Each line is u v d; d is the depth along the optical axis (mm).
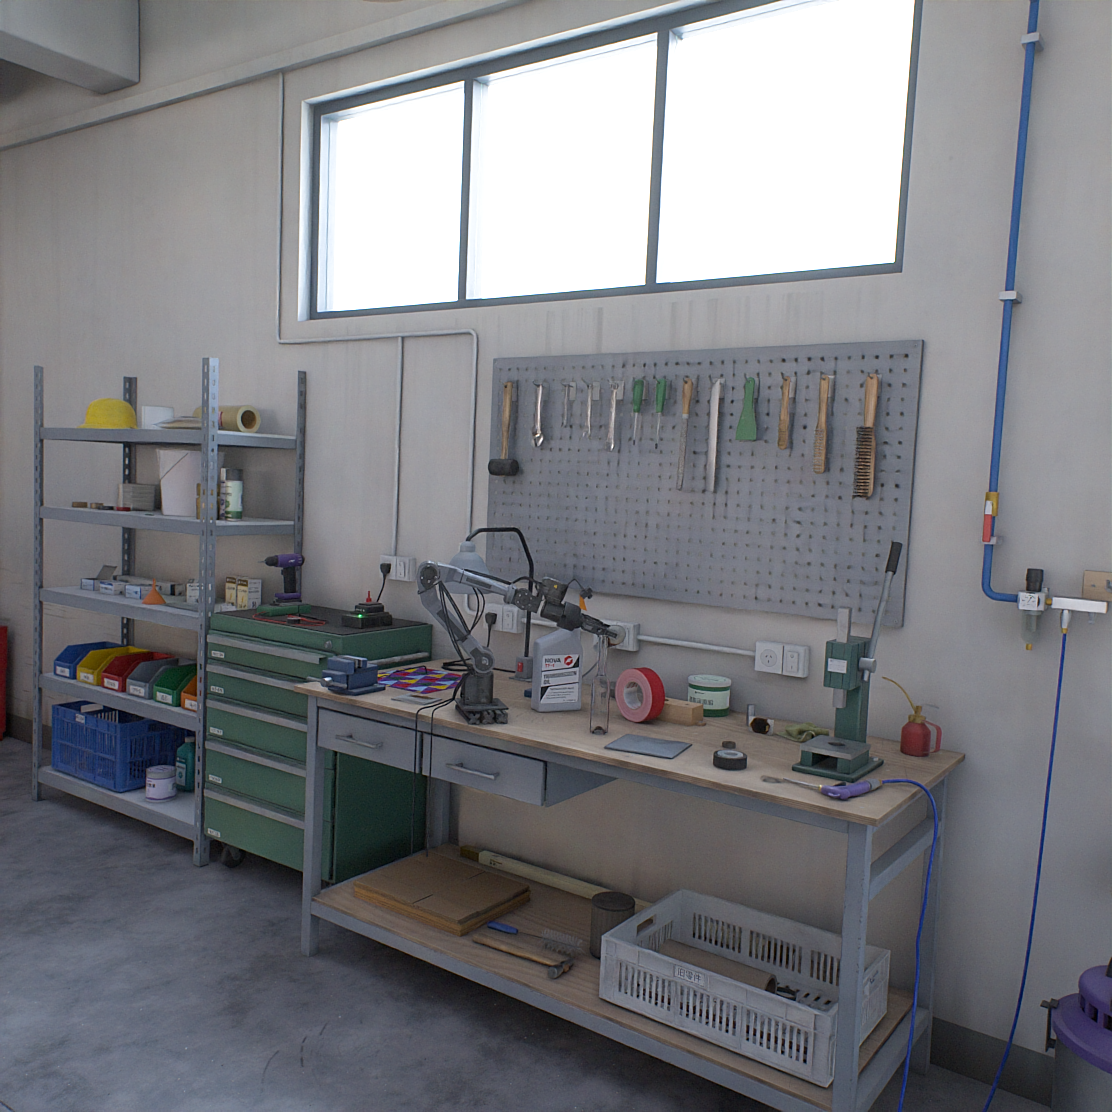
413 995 2994
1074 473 2509
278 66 4059
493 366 3517
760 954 2805
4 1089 2492
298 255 4096
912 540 2738
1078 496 2506
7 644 5544
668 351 3121
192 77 4437
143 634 4815
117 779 4252
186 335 4537
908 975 2791
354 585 3984
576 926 3054
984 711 2650
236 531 3886
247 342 4299
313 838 3170
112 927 3356
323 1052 2688
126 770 4279
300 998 2953
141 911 3481
